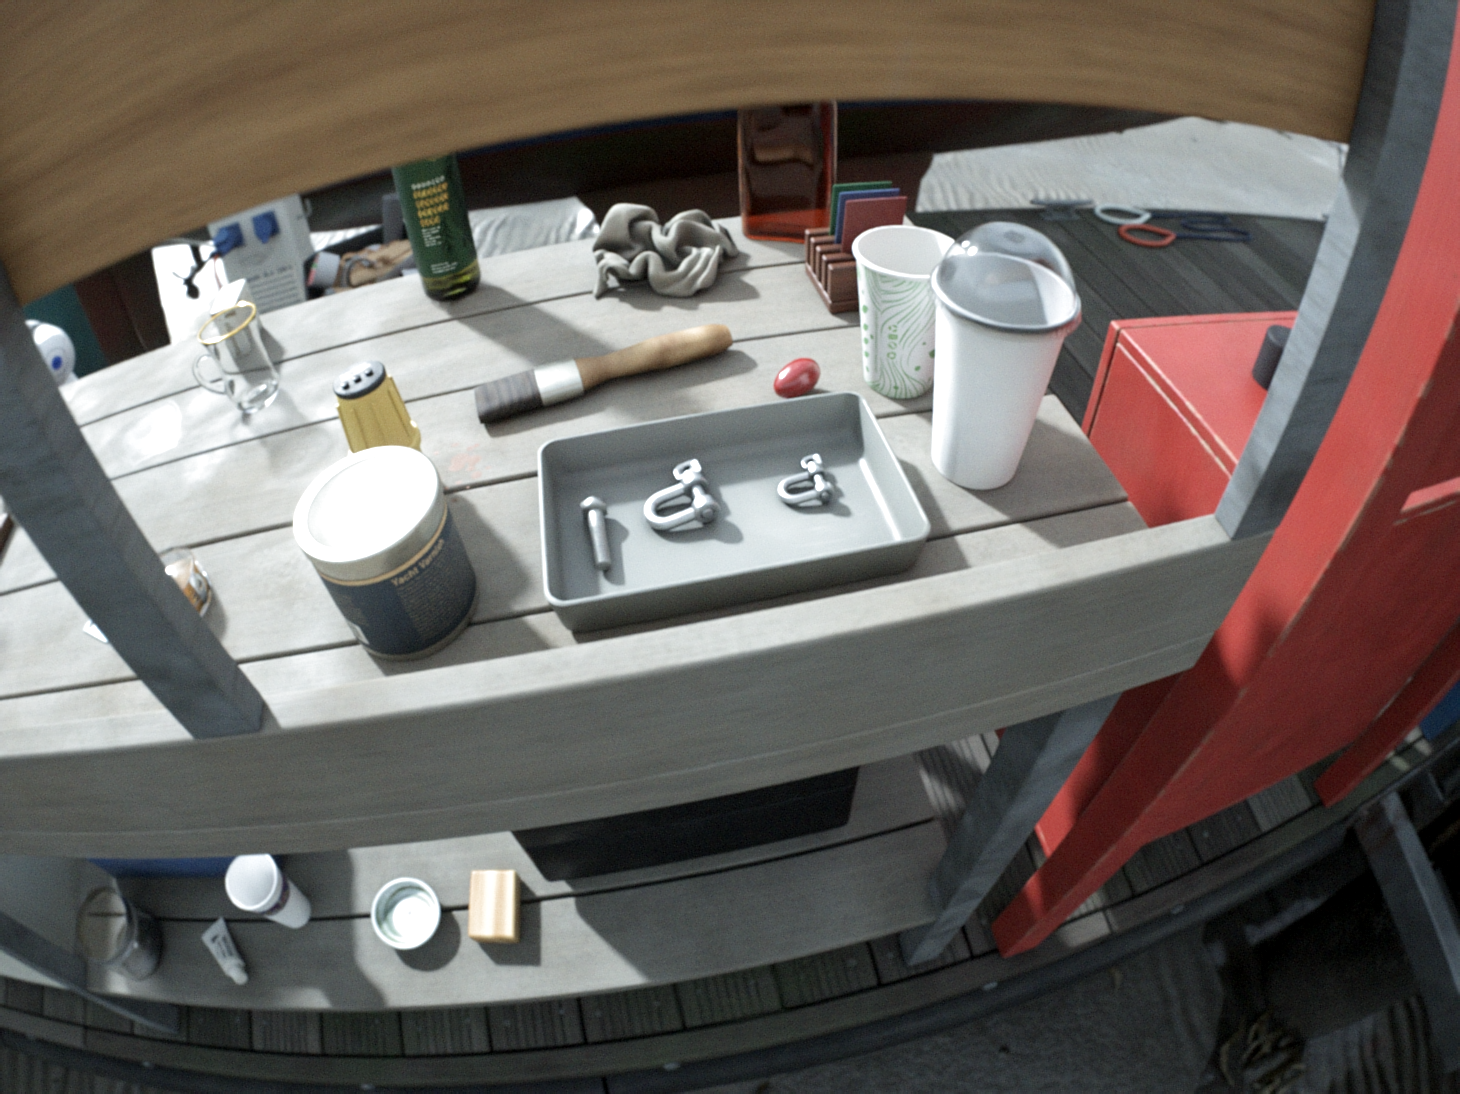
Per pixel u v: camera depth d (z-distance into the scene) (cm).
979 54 18.9
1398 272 29.6
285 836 37.4
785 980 105.6
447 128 17.7
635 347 60.6
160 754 30.1
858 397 53.5
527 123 18.1
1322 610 43.9
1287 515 43.2
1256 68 19.6
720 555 48.4
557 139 276.9
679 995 104.7
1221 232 275.1
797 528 49.7
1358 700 87.0
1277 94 20.3
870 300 53.4
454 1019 100.4
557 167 299.2
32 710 40.3
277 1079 91.3
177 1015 93.2
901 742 42.1
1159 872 111.5
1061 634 37.9
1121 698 77.9
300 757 32.2
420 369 64.5
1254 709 53.4
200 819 34.9
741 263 73.9
